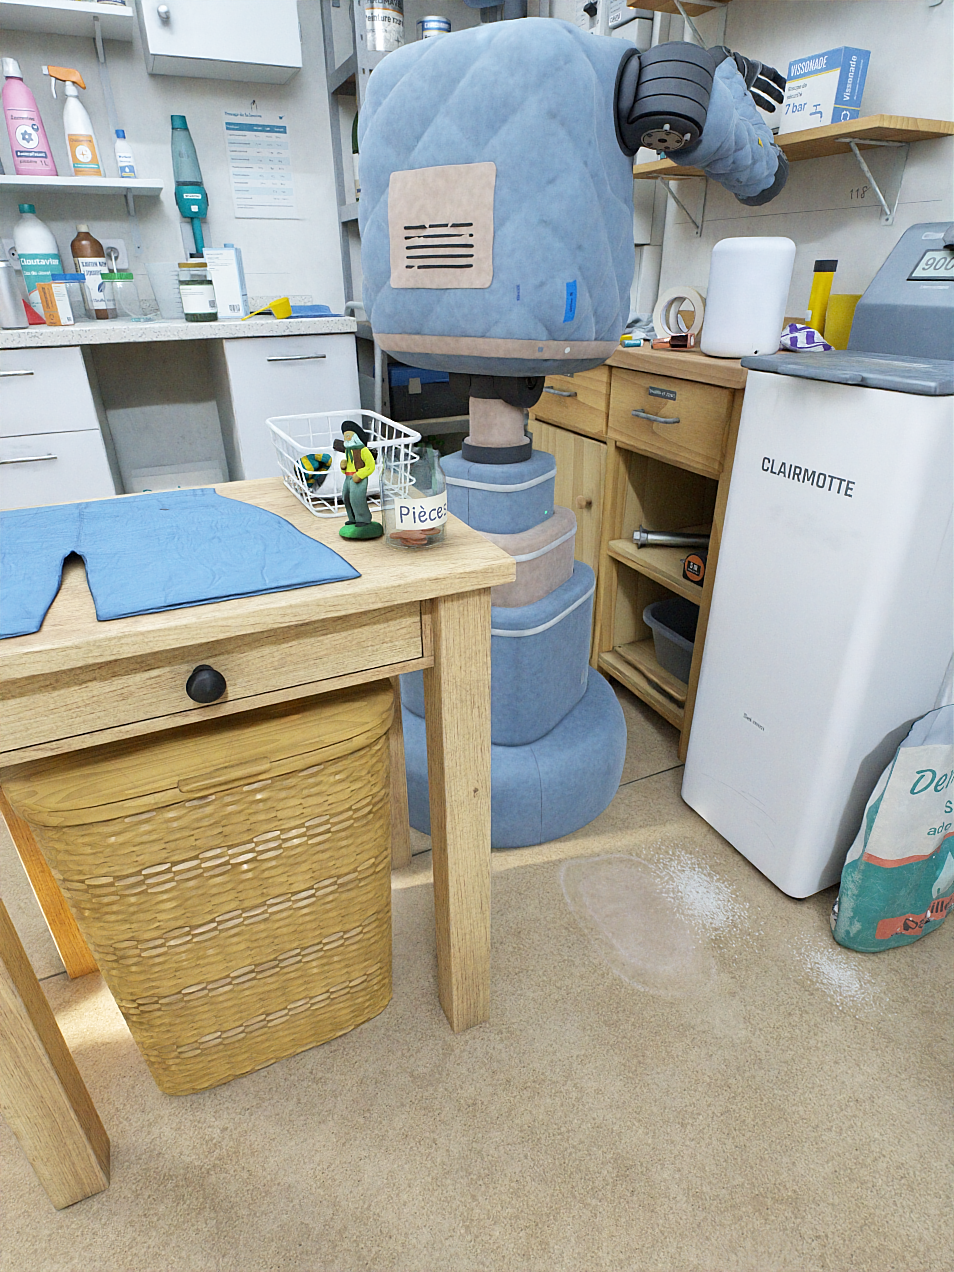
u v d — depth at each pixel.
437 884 0.935
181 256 2.274
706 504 1.787
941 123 1.177
